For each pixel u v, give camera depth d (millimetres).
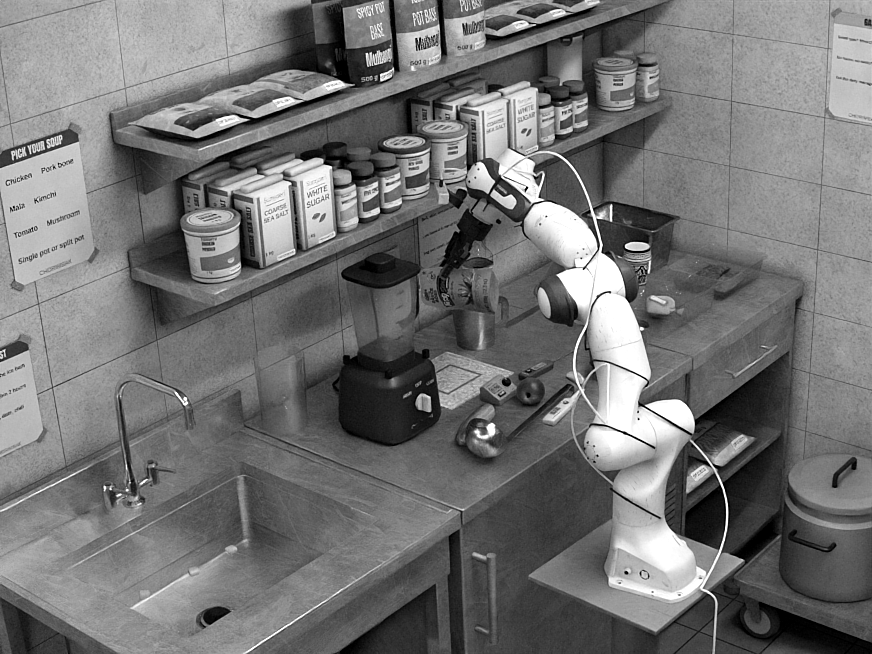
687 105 4418
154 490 3422
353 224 3461
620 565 3194
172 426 3490
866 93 4020
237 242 3206
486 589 3444
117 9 3122
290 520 3488
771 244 4398
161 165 3230
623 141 4618
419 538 3178
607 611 3120
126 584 3341
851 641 4216
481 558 3346
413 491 3361
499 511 3405
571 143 4038
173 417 3541
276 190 3242
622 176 4668
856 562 4010
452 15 3585
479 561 3351
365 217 3493
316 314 3842
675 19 4338
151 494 3406
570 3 3964
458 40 3612
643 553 3155
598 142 4650
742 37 4214
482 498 3322
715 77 4321
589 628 3874
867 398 4364
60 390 3257
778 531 4753
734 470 4367
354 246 3891
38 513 3238
